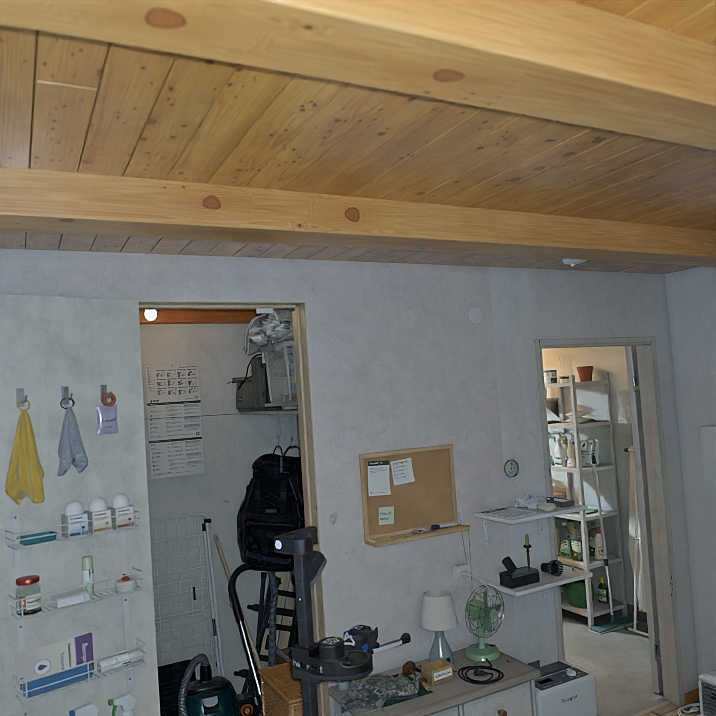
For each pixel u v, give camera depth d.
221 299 2.621
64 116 1.292
